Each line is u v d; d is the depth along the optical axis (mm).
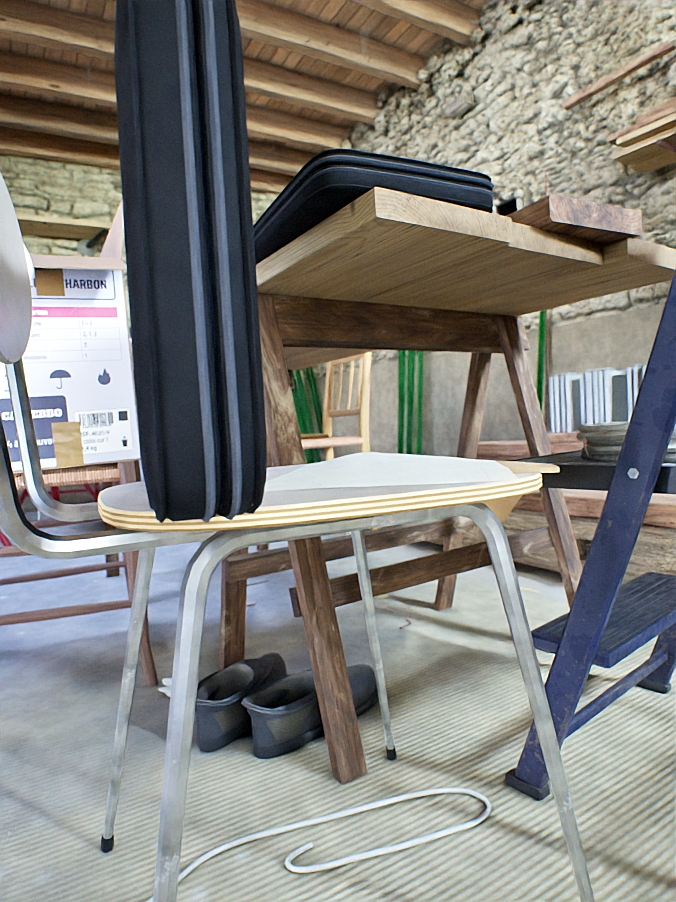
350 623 1413
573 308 2758
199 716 865
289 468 687
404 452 4033
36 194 4122
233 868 623
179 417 262
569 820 467
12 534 349
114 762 644
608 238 838
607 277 946
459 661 1149
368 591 749
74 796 769
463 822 678
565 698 666
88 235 4179
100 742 911
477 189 695
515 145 2991
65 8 2882
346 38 3221
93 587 1898
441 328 1132
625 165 2470
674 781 719
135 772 821
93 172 4310
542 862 603
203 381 263
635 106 2400
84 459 1040
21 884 608
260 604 1611
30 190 4098
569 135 2723
